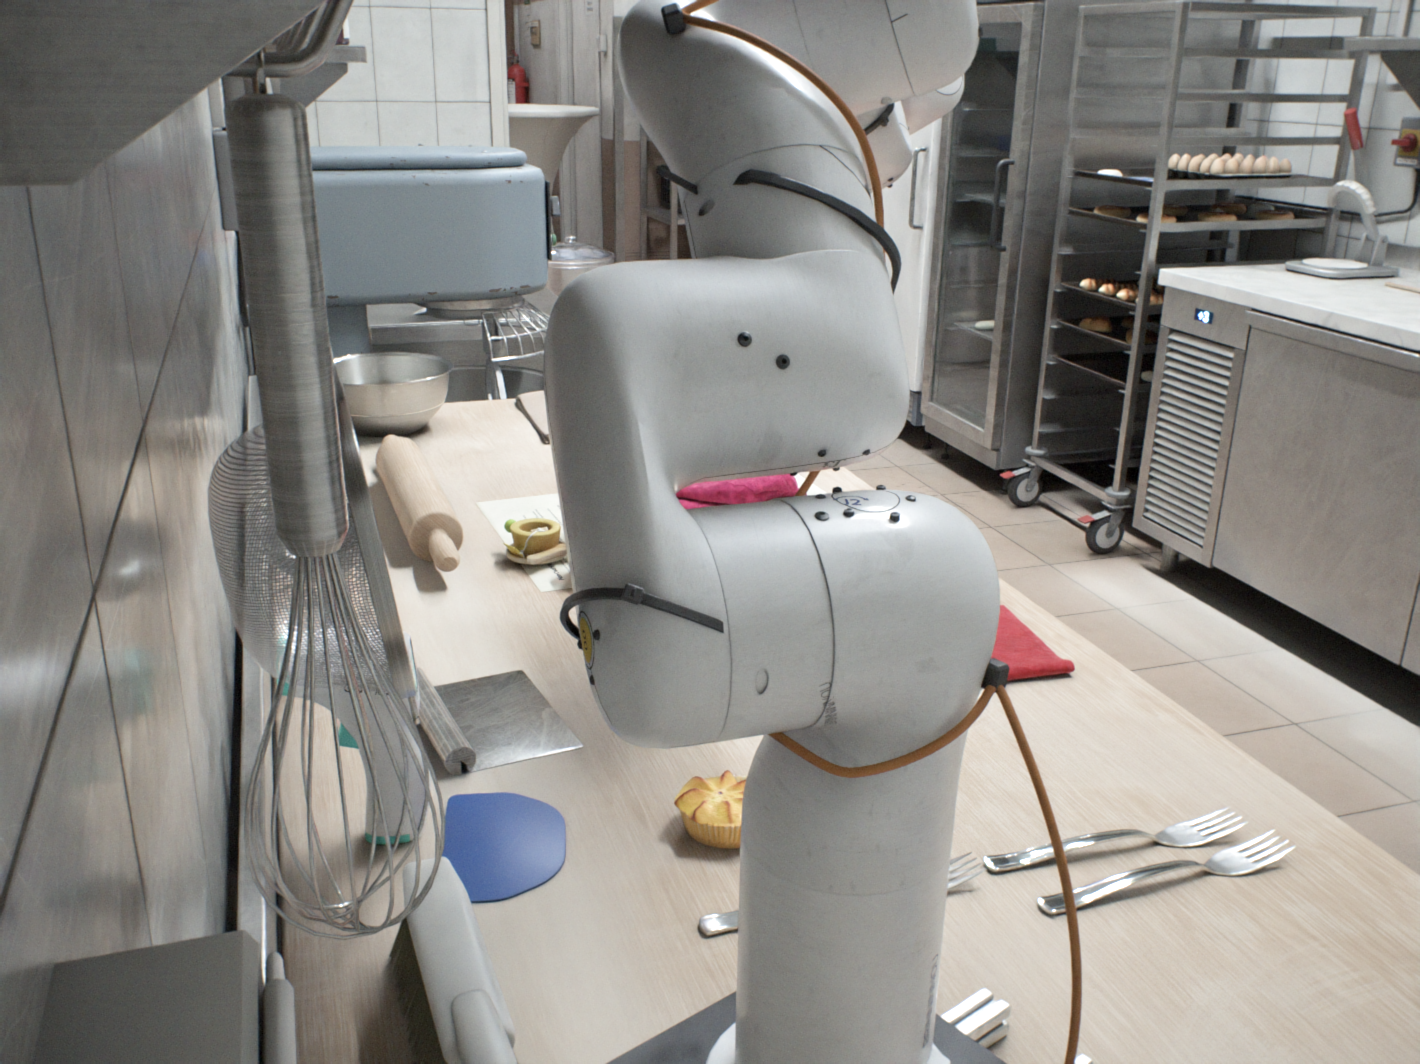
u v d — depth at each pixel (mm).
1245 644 3231
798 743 521
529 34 8632
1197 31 3934
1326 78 3729
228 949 301
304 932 794
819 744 547
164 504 633
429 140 4499
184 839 575
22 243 345
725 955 780
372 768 414
